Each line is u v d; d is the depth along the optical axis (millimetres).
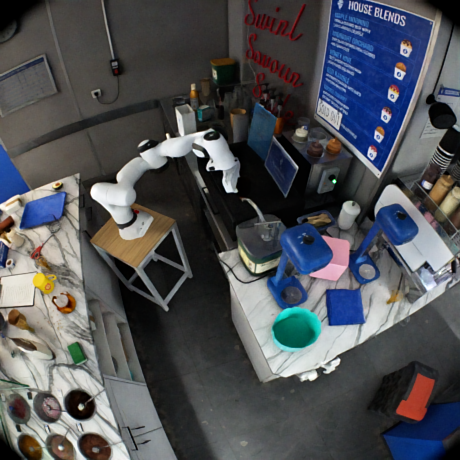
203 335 2007
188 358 1896
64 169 2669
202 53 2176
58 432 803
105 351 1317
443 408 1142
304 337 1118
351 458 1338
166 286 2254
